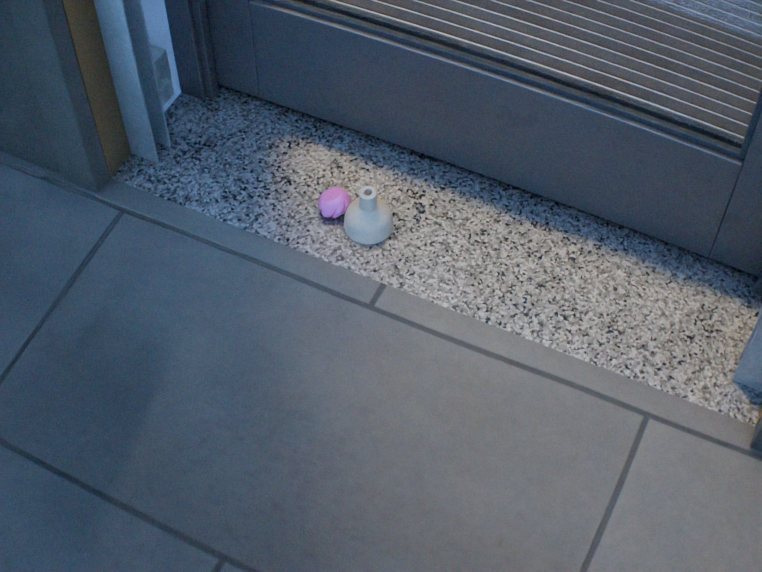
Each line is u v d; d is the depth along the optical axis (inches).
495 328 56.33
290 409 53.58
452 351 55.53
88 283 58.13
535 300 57.35
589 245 59.48
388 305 57.21
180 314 56.93
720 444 52.09
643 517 49.89
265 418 53.29
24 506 50.24
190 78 65.11
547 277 58.22
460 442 52.46
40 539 49.22
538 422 53.06
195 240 59.82
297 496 50.80
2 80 57.55
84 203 61.48
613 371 54.72
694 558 48.52
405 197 61.53
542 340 55.87
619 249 59.32
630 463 51.62
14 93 58.03
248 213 60.92
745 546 48.75
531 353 55.41
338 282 58.10
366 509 50.40
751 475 51.00
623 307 57.04
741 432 52.45
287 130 64.66
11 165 63.36
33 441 52.38
